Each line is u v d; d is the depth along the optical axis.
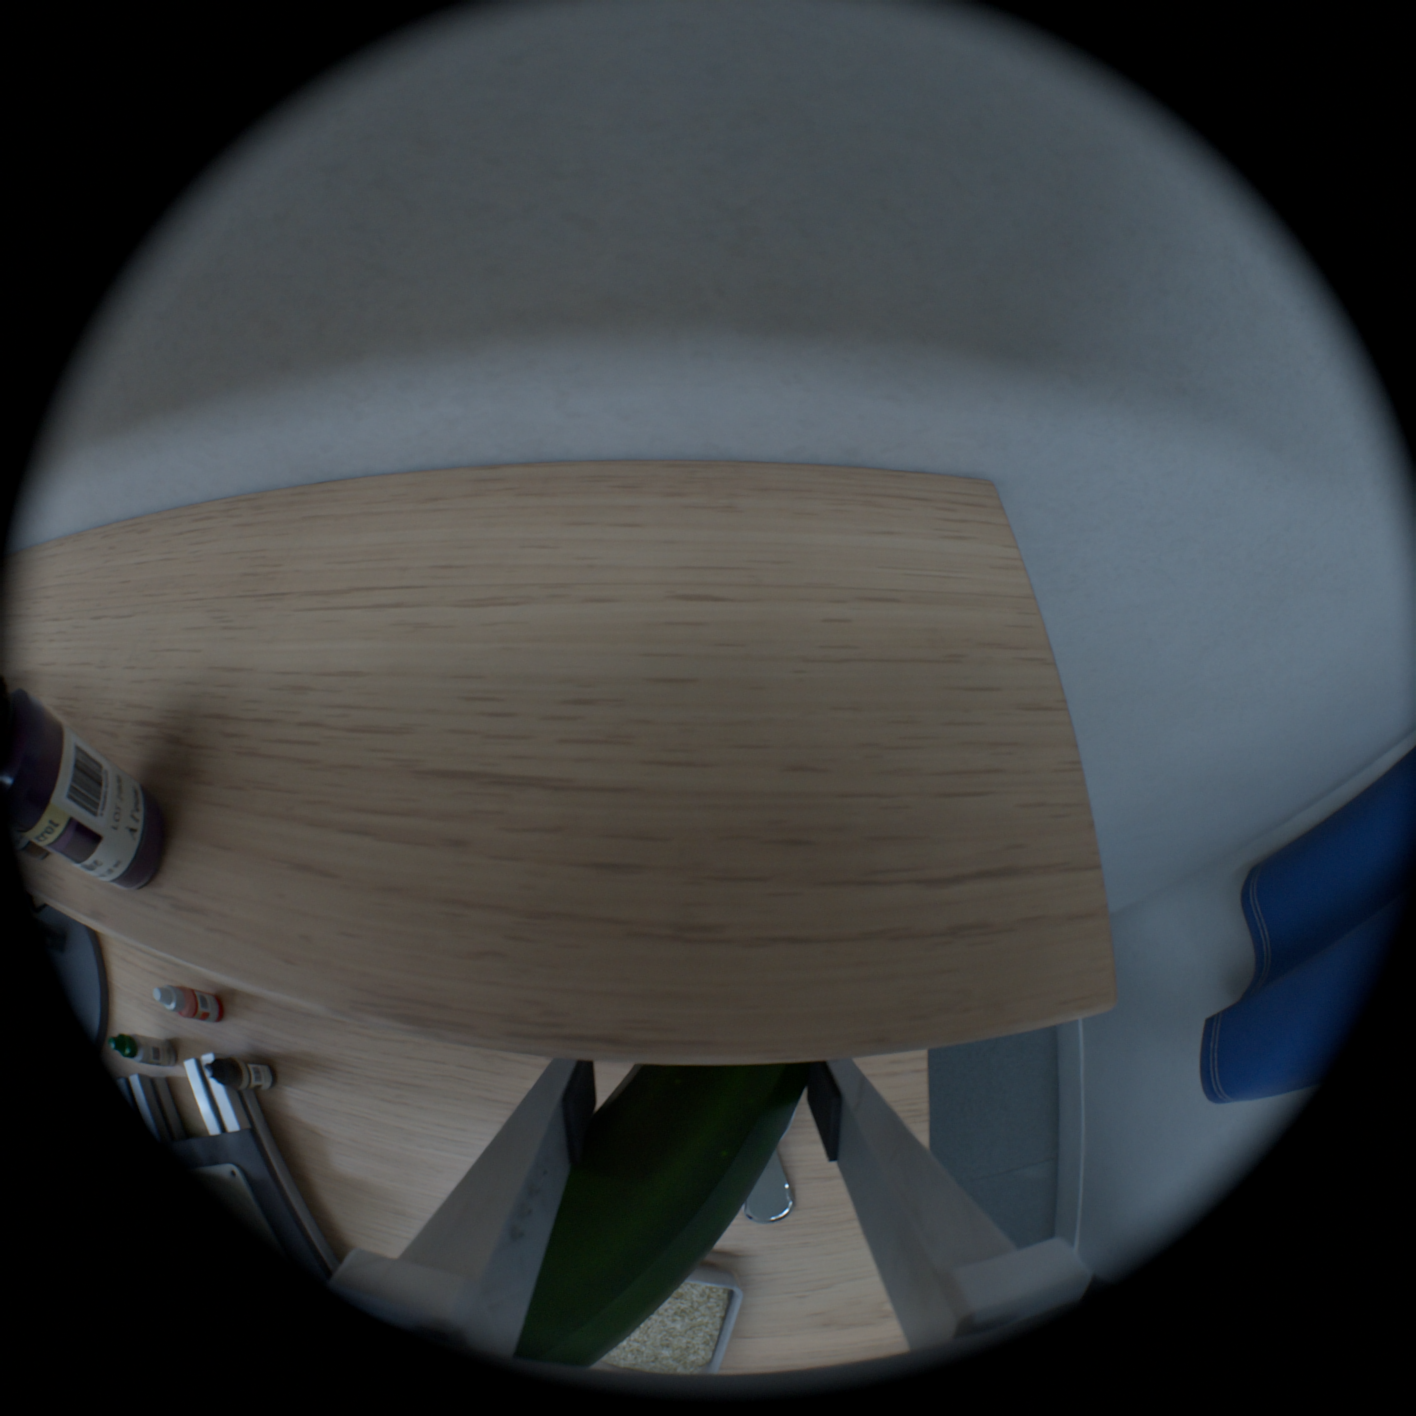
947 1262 0.052
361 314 0.111
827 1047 0.089
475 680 0.120
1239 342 0.106
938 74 0.070
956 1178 0.874
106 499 0.138
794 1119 0.351
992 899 0.102
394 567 0.134
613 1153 0.111
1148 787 0.372
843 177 0.092
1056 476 0.155
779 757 0.114
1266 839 0.581
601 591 0.131
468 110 0.075
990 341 0.122
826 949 0.097
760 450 0.153
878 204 0.097
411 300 0.110
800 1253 0.296
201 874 0.095
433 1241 0.055
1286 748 0.336
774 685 0.122
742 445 0.152
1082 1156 0.803
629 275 0.112
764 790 0.111
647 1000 0.092
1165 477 0.150
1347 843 0.403
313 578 0.132
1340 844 0.414
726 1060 0.088
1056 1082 0.964
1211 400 0.124
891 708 0.120
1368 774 0.412
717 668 0.123
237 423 0.129
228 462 0.139
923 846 0.107
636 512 0.143
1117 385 0.127
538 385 0.134
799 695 0.121
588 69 0.071
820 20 0.062
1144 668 0.240
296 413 0.131
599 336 0.124
